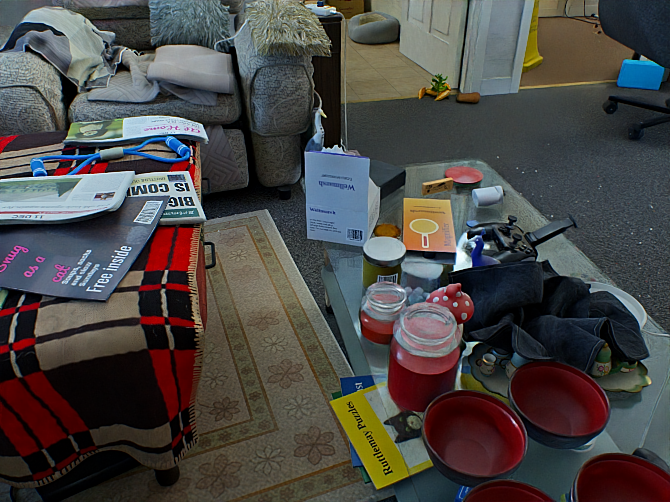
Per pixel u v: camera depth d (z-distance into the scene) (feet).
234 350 4.553
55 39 5.620
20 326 2.567
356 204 3.379
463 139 8.343
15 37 5.495
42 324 2.587
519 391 2.395
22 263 2.853
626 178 7.210
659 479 1.888
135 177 3.728
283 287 5.264
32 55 5.484
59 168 3.991
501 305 2.722
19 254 2.900
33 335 2.537
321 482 3.535
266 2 5.865
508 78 9.998
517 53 9.758
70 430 2.738
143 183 3.665
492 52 9.693
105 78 5.935
